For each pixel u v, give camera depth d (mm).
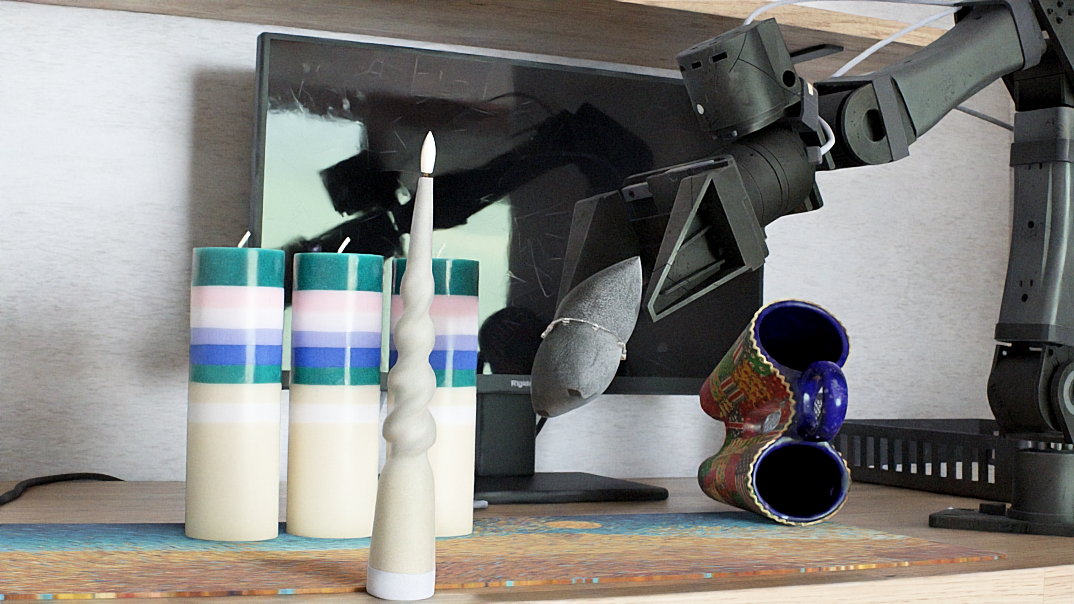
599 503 1343
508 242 1412
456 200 1390
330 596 811
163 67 1430
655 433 1651
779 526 1173
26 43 1375
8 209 1367
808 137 1041
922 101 1075
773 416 1640
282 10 1401
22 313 1372
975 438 1448
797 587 891
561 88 1438
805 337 1254
